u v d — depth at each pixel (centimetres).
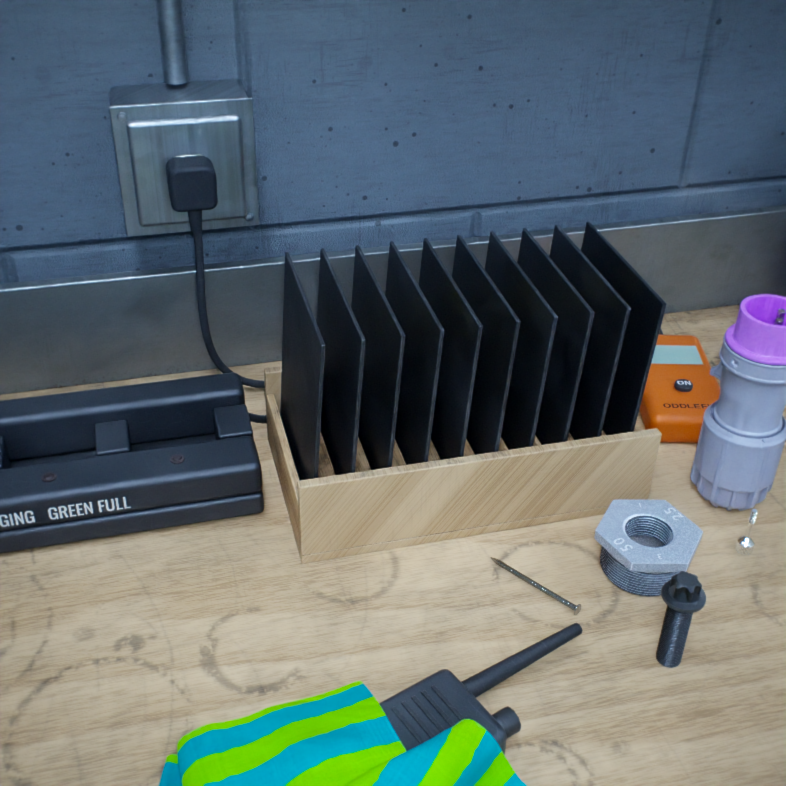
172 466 75.9
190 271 89.4
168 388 81.8
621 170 98.2
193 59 82.8
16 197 85.4
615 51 91.4
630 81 93.4
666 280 102.6
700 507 81.1
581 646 69.5
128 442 78.2
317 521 73.3
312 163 90.1
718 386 90.0
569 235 96.9
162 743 62.7
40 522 74.2
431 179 93.8
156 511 76.4
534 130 93.7
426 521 75.9
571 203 98.8
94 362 91.9
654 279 102.2
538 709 65.3
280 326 94.5
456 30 86.8
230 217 84.1
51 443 80.1
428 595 72.9
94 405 79.8
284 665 67.7
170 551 76.0
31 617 70.6
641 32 91.1
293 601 72.2
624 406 78.0
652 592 72.8
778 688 67.1
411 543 76.8
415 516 75.4
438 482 74.1
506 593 73.2
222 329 93.2
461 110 90.8
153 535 77.3
